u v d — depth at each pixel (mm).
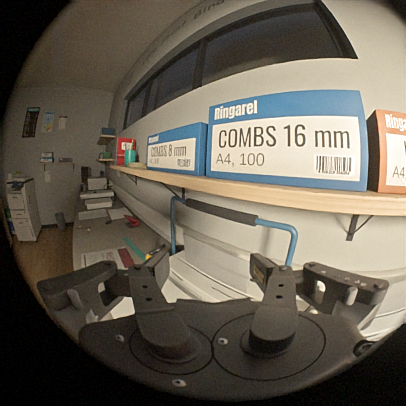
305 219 363
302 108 201
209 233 573
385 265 179
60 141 1383
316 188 195
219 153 294
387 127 119
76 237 473
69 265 705
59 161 1405
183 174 365
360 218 267
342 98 161
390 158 120
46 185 1105
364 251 243
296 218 378
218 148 295
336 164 176
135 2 442
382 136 127
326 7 213
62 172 1479
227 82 507
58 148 1358
